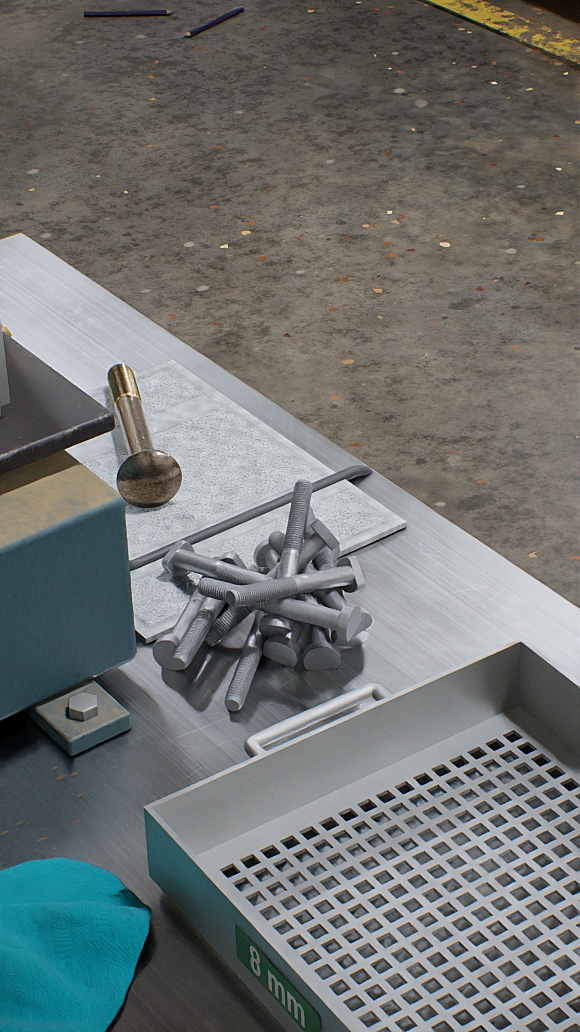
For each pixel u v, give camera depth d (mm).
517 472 2777
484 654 1128
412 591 1271
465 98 3809
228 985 1010
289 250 3326
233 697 1175
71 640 1161
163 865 1038
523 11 4160
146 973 1017
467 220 3399
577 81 3862
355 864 1061
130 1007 1000
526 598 1262
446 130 3694
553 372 2990
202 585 1210
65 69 3970
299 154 3626
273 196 3490
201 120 3757
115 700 1173
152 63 3984
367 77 3902
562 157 3589
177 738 1162
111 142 3687
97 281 3255
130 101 3836
